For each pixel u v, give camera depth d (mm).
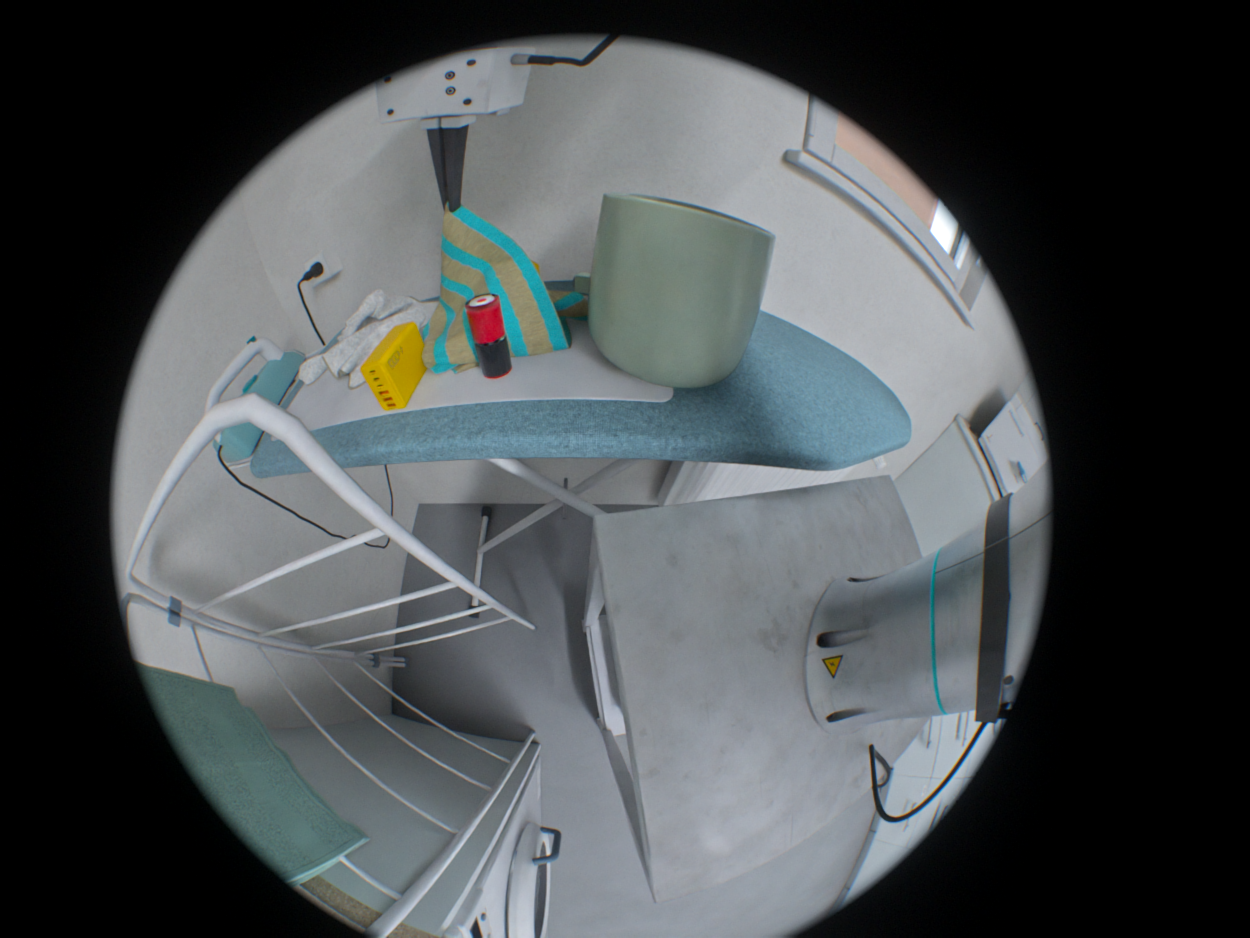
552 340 255
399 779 352
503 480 1062
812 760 130
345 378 280
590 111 130
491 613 1014
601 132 169
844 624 154
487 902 119
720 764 144
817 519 234
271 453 230
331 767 272
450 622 991
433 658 924
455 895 91
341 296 368
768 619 194
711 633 192
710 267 125
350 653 601
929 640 68
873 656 112
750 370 275
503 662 934
